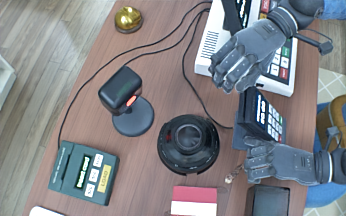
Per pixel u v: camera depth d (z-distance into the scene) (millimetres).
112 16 816
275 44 458
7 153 1627
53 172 577
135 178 627
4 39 2001
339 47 1813
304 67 717
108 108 545
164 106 692
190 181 619
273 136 564
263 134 538
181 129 604
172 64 737
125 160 644
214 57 477
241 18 553
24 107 1748
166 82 717
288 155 491
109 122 683
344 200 1409
